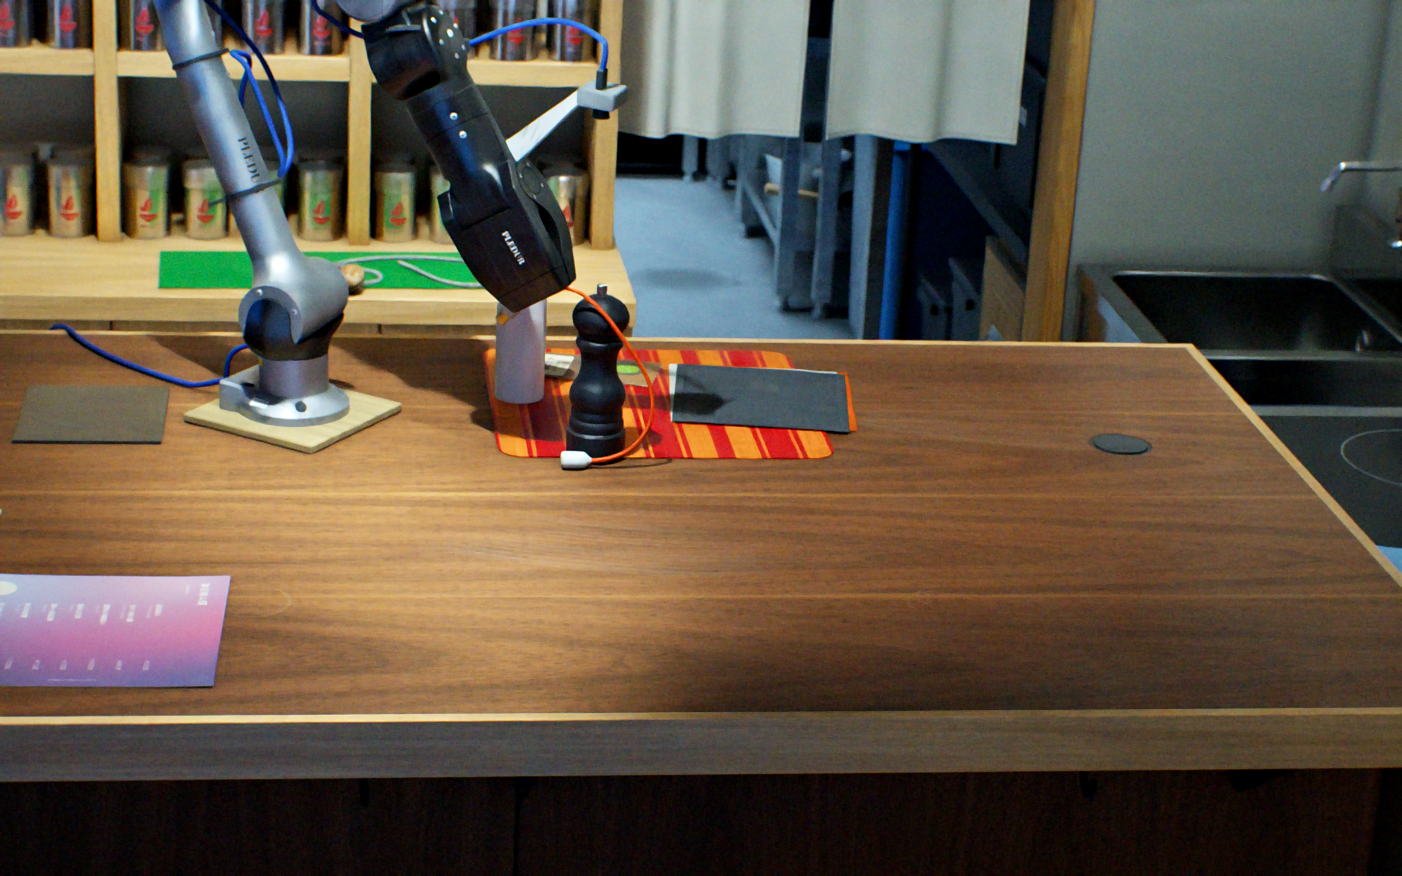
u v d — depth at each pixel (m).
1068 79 4.177
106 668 2.119
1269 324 4.316
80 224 3.979
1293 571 2.435
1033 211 4.363
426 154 4.204
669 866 2.415
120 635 2.176
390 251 4.008
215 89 2.561
